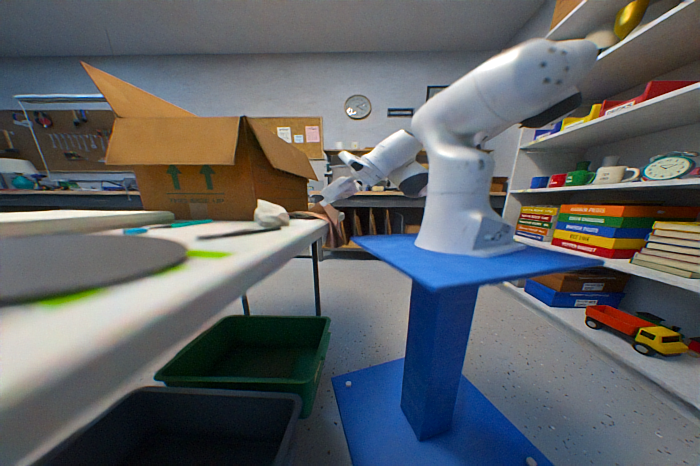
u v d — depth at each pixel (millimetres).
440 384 491
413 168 536
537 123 514
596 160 1181
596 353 849
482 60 2139
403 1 1603
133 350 100
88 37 1987
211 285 151
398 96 2258
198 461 477
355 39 1987
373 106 2294
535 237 1205
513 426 573
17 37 1994
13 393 67
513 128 1907
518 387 704
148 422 516
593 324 870
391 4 1628
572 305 1044
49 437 74
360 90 2253
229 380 528
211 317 151
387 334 976
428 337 455
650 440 551
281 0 1602
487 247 389
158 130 472
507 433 556
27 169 2359
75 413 80
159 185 531
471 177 347
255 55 2190
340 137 2398
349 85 2243
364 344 907
